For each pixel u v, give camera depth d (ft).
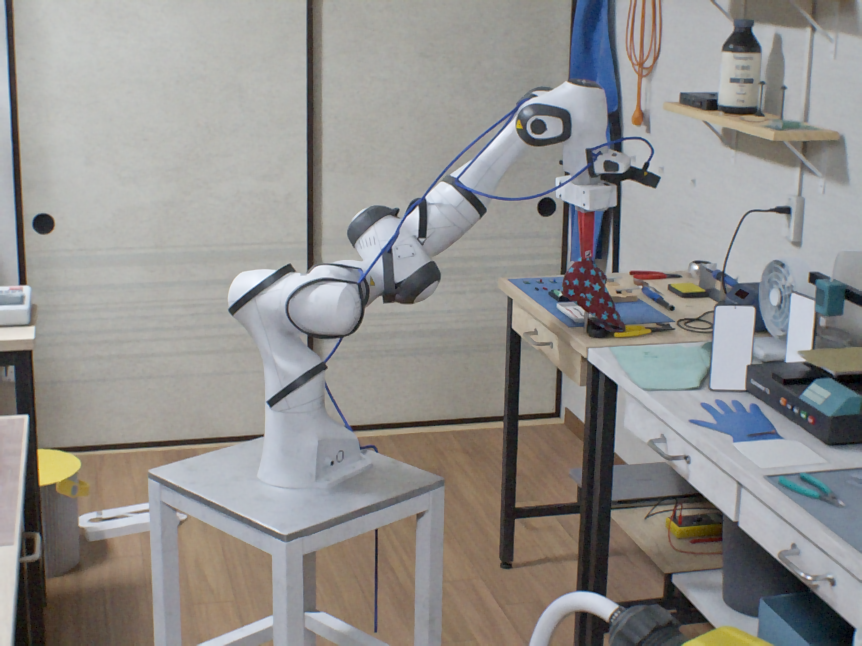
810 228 9.882
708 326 9.755
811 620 8.667
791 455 7.269
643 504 10.852
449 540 12.115
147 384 14.000
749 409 8.002
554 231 14.748
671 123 12.115
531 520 12.568
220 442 14.329
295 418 8.434
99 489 13.088
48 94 13.085
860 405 7.364
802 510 6.561
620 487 11.049
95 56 13.104
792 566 6.460
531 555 11.843
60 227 13.414
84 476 13.398
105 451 14.030
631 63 12.577
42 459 11.503
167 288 13.811
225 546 11.908
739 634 5.393
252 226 13.864
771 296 9.020
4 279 13.329
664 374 8.564
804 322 8.451
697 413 7.918
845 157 9.381
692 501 10.981
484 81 14.168
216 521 8.293
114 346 13.825
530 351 15.020
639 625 5.612
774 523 6.875
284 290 8.281
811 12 9.658
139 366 13.936
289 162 13.796
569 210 14.738
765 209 10.522
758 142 10.580
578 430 14.690
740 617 9.071
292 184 13.858
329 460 8.563
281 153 13.755
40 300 13.539
